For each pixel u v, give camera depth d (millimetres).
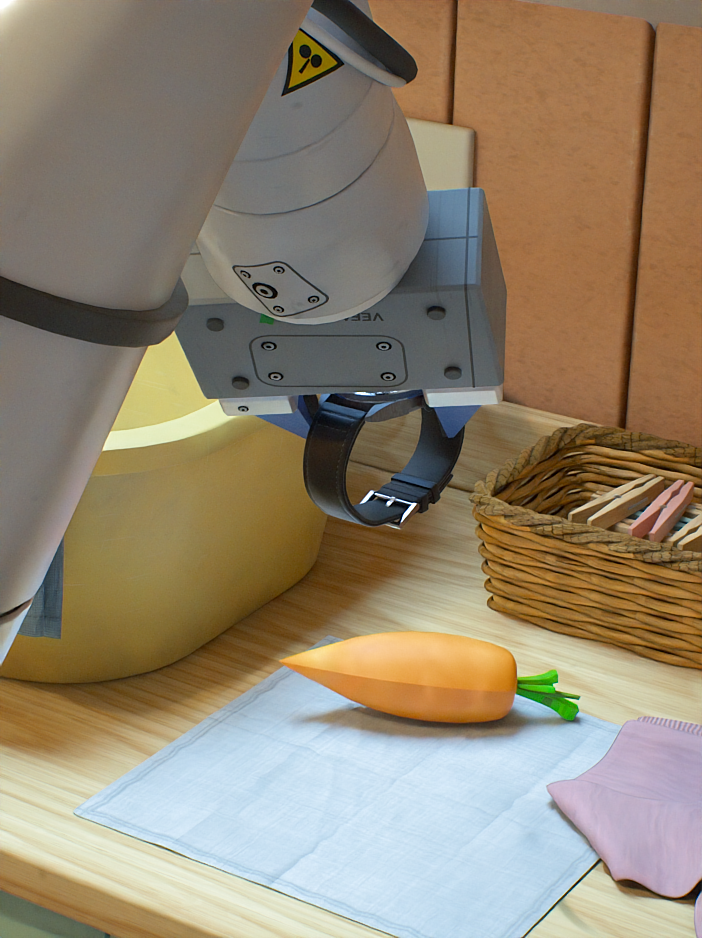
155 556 1098
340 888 967
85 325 298
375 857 989
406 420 1368
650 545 1136
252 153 654
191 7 282
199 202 310
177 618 1132
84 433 316
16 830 1004
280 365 780
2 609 322
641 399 1314
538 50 1279
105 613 1104
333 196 680
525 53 1284
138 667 1132
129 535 1082
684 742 1057
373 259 707
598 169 1282
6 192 283
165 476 1075
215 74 292
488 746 1081
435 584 1244
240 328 762
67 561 1082
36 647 1112
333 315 732
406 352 768
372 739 1084
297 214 680
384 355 771
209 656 1160
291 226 684
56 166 284
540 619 1198
